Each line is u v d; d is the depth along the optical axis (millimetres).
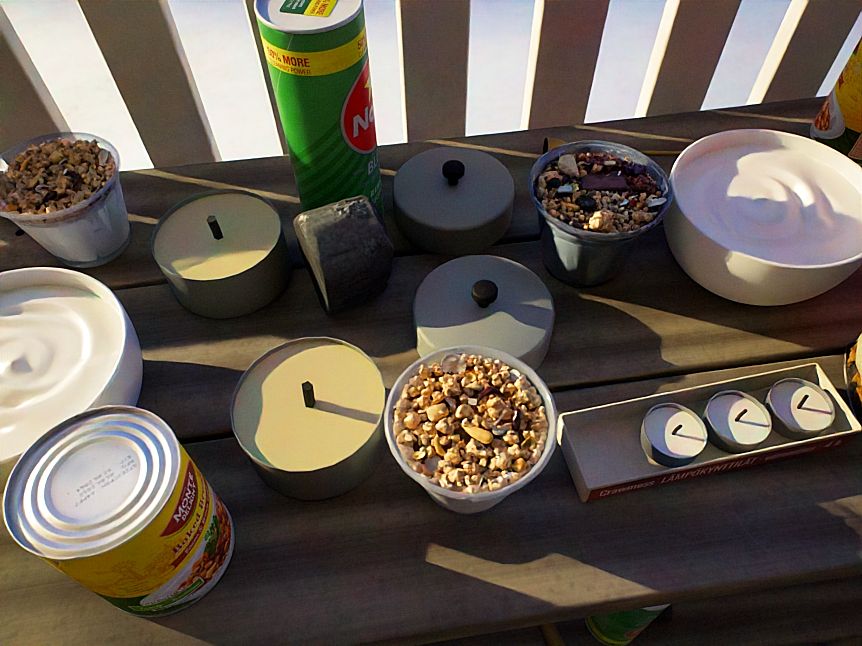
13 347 401
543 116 681
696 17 620
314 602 367
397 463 415
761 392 441
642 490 403
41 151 497
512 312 446
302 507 399
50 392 381
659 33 646
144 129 625
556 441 423
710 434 413
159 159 654
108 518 294
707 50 650
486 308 448
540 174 477
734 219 461
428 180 526
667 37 634
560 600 366
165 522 302
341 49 402
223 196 504
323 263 430
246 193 504
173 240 477
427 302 454
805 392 425
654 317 482
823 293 494
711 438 414
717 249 433
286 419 389
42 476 307
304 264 520
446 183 524
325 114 432
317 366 411
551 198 462
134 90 593
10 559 383
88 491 302
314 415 391
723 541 385
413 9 572
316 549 384
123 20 544
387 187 569
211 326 481
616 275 506
